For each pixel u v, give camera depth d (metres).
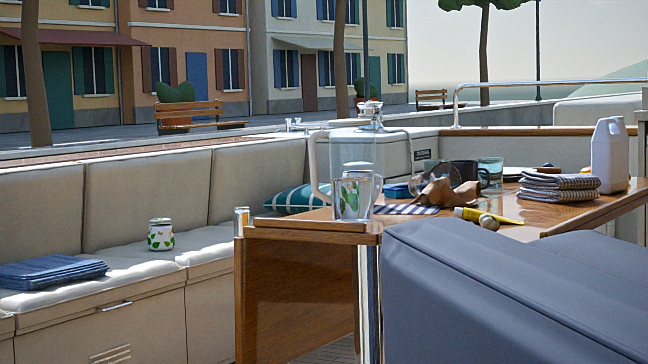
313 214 2.534
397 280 1.287
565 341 0.840
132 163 3.777
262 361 2.474
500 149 5.015
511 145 4.983
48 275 2.993
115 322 3.123
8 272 3.029
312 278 2.657
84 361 3.011
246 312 2.402
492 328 0.968
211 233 3.997
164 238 3.583
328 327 2.745
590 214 2.300
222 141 4.656
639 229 4.084
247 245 2.389
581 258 1.175
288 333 2.570
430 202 2.603
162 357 3.321
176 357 3.384
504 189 2.962
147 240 3.612
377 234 2.179
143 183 3.842
